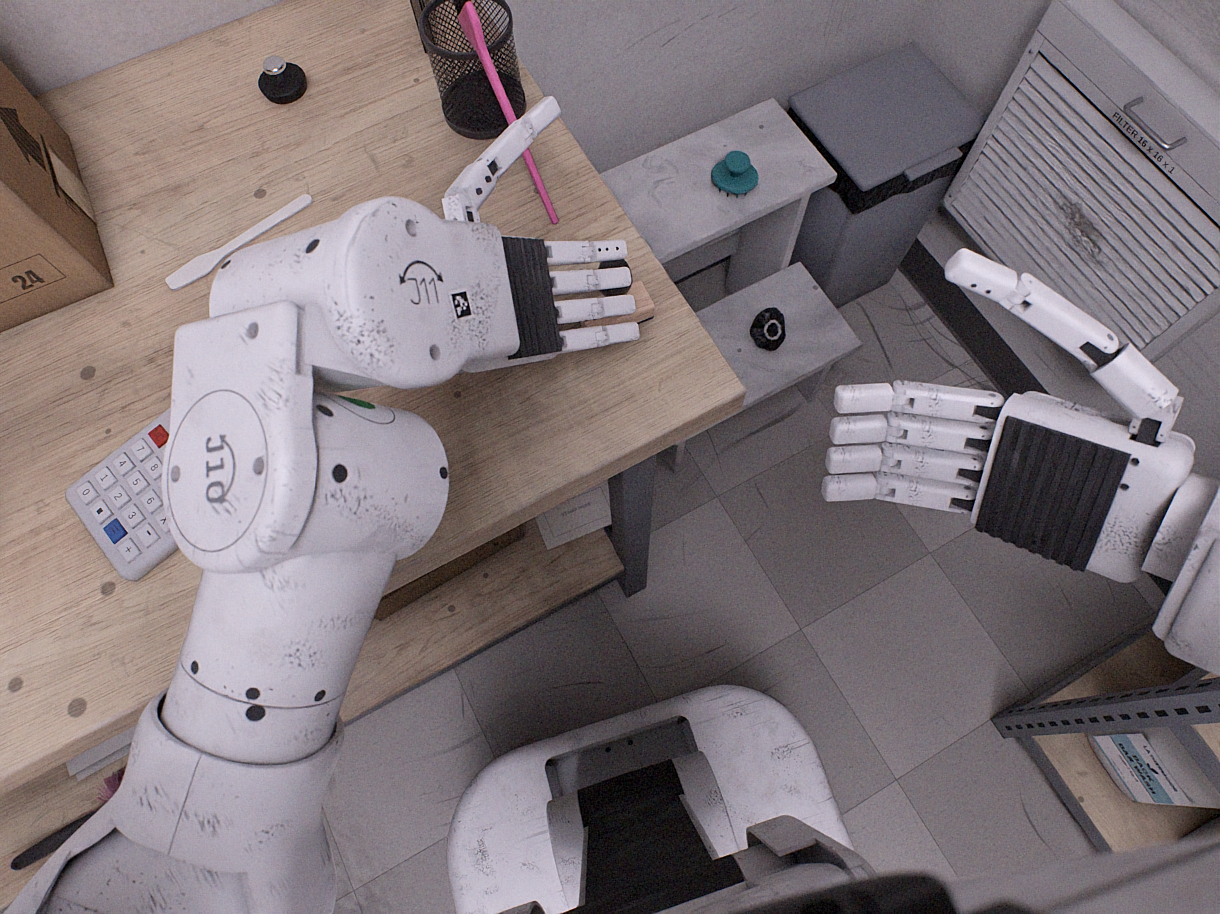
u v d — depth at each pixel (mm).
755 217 1209
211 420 308
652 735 1186
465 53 651
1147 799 1189
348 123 752
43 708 554
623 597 1483
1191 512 345
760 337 1386
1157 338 1161
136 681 560
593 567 1255
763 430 1608
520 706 1412
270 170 732
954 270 343
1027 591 1478
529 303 473
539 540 1272
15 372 655
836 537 1522
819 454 1586
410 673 1197
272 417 291
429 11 676
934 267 1647
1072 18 1045
